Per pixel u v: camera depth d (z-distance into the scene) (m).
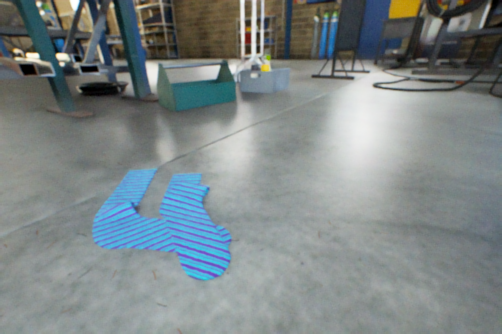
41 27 1.182
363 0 3.059
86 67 1.235
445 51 6.561
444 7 6.334
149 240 0.429
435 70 2.965
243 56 2.350
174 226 0.459
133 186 0.604
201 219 0.481
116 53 14.803
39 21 1.172
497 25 3.283
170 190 0.564
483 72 2.751
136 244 0.421
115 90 1.988
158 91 1.467
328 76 2.799
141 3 11.907
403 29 4.800
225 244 0.417
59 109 1.428
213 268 0.371
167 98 1.398
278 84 1.963
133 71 1.649
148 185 0.610
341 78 2.727
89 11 2.113
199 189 0.562
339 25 2.535
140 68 1.679
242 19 2.202
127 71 1.785
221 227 0.460
